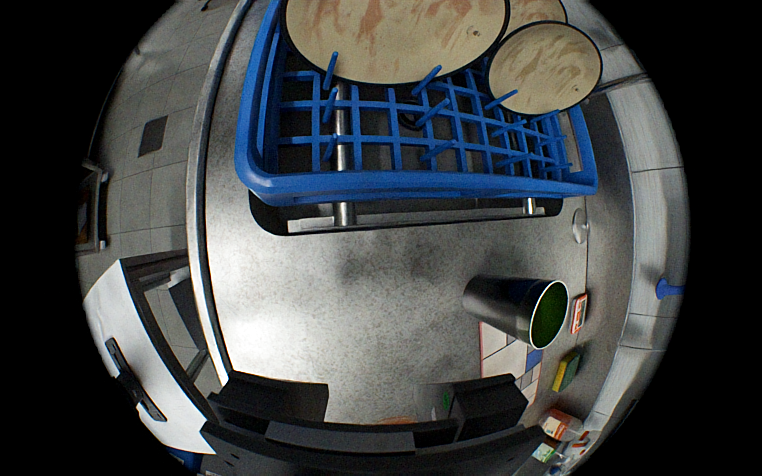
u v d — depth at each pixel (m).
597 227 0.413
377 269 0.296
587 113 0.380
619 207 0.344
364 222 0.314
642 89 0.176
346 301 0.285
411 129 0.615
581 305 0.416
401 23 0.202
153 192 0.848
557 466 0.270
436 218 0.343
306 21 0.172
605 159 0.364
